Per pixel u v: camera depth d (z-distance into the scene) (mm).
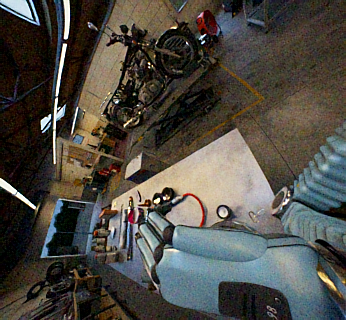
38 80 2660
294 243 56
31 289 2468
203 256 72
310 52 905
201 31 2286
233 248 66
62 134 6360
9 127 2588
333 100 705
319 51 857
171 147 2342
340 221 105
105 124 7503
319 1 1014
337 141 127
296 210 169
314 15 993
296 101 927
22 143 3454
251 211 376
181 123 2364
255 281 53
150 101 1762
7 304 2456
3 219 3247
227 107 1603
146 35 2352
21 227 3305
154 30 2274
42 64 2328
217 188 511
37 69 2198
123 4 1780
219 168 537
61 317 1896
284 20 1220
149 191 922
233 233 74
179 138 2240
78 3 2214
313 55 880
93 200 6232
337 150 121
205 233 78
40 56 2274
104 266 2910
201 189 573
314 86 818
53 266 3319
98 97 3595
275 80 1145
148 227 125
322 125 726
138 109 1947
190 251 75
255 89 1332
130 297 1716
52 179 5062
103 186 5292
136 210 977
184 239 78
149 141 3273
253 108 1290
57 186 5167
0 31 1582
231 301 55
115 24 2053
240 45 1766
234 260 64
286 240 60
